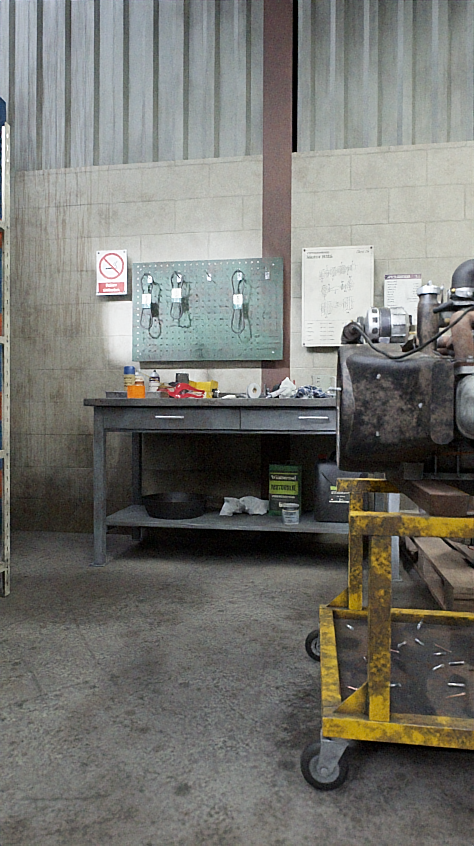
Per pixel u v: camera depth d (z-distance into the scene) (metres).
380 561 1.044
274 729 1.310
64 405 3.536
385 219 3.215
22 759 1.187
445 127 3.157
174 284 3.342
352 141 3.267
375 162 3.219
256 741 1.260
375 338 1.461
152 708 1.402
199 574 2.609
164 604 2.186
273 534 3.342
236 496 3.372
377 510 3.103
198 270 3.318
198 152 3.410
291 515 2.730
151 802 1.057
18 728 1.306
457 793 1.086
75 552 3.019
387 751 1.224
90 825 0.996
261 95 3.346
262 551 3.067
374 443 1.176
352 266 3.196
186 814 1.026
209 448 3.394
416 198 3.187
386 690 1.045
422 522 1.031
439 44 3.156
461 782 1.119
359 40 3.253
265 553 3.022
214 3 3.352
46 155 3.564
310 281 3.234
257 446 3.349
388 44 3.228
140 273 3.374
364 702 1.072
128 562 2.817
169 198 3.412
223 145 3.386
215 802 1.058
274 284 3.250
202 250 3.384
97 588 2.385
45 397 3.555
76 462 3.529
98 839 0.963
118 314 3.472
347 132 3.268
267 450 3.341
